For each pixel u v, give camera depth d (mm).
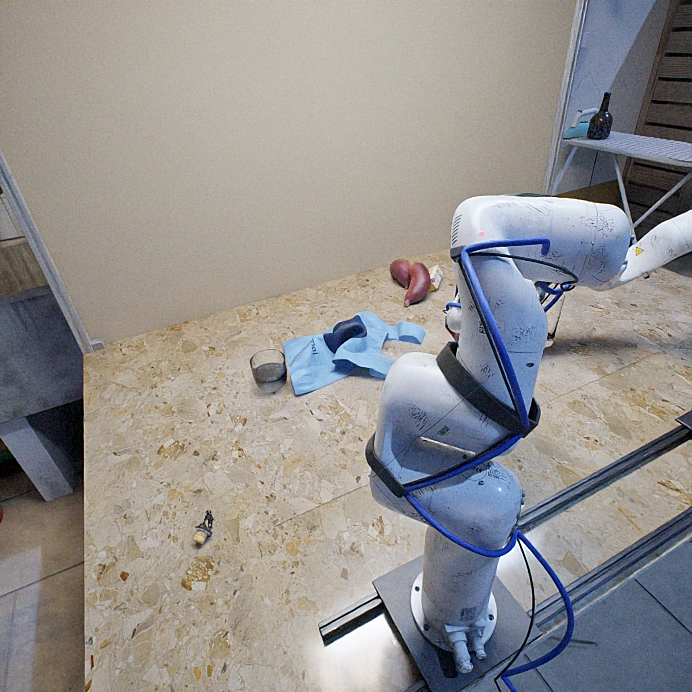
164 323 1446
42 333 1433
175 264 1369
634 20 2571
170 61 1117
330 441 1002
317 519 846
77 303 1301
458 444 482
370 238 1630
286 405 1108
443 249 1804
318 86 1297
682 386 1074
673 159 2129
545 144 1771
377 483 526
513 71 1550
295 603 725
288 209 1440
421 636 650
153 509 888
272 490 905
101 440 1053
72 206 1177
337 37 1255
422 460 517
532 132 1714
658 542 747
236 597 738
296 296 1564
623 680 1206
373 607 693
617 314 1340
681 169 2820
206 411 1111
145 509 889
